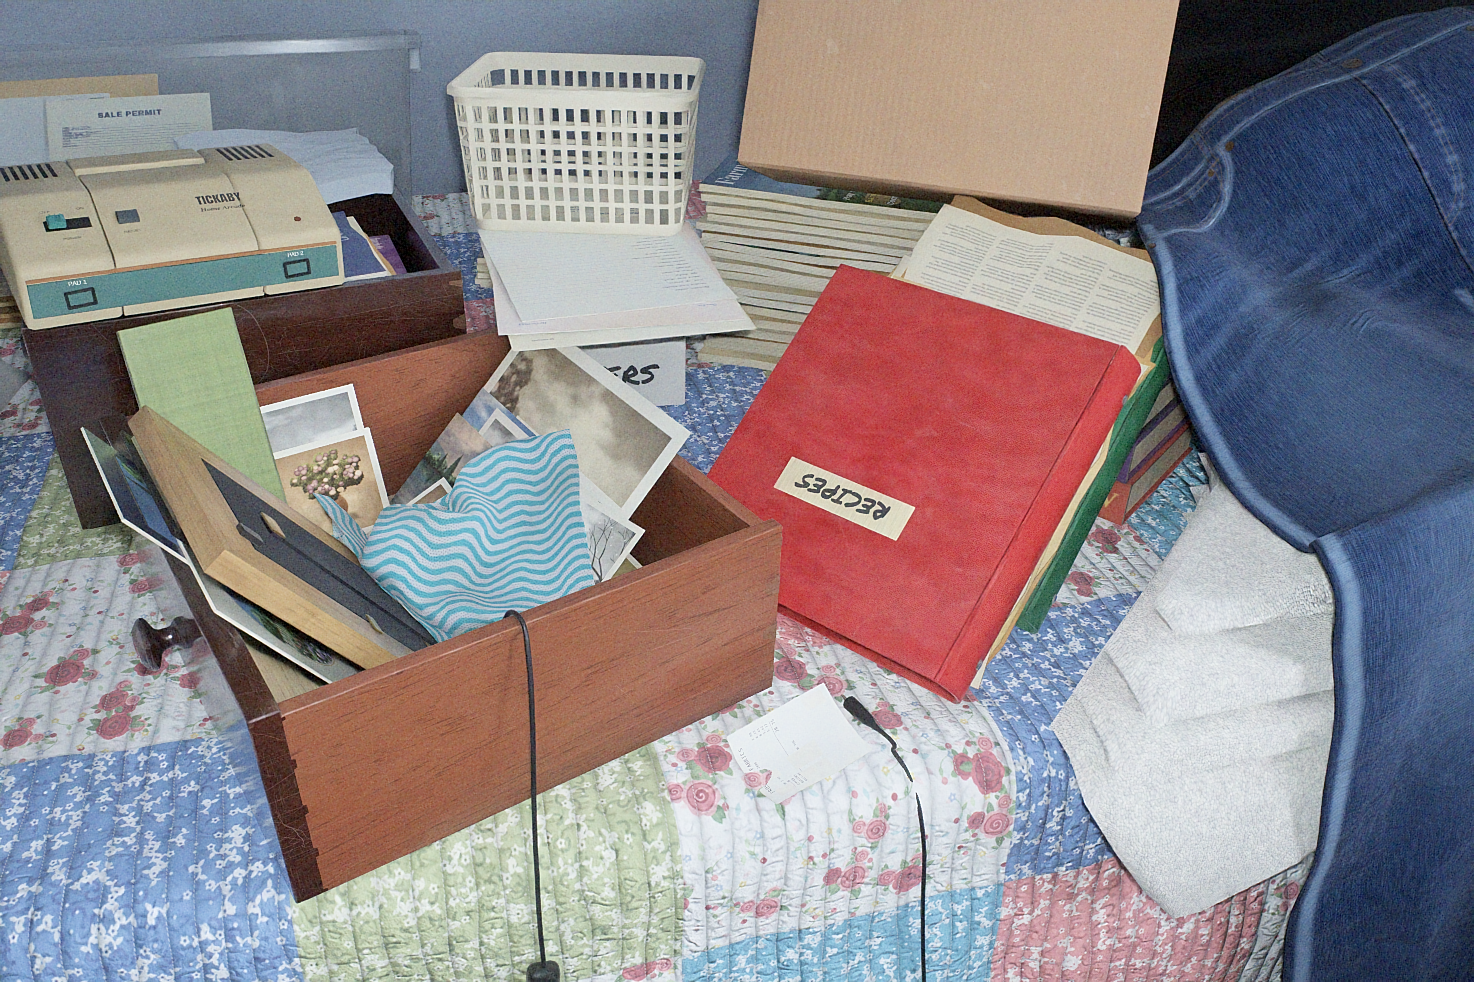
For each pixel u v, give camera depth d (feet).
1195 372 3.074
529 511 3.052
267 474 3.056
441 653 2.207
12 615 3.001
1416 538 2.463
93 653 2.885
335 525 3.061
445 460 3.368
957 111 3.398
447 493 3.266
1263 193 3.304
